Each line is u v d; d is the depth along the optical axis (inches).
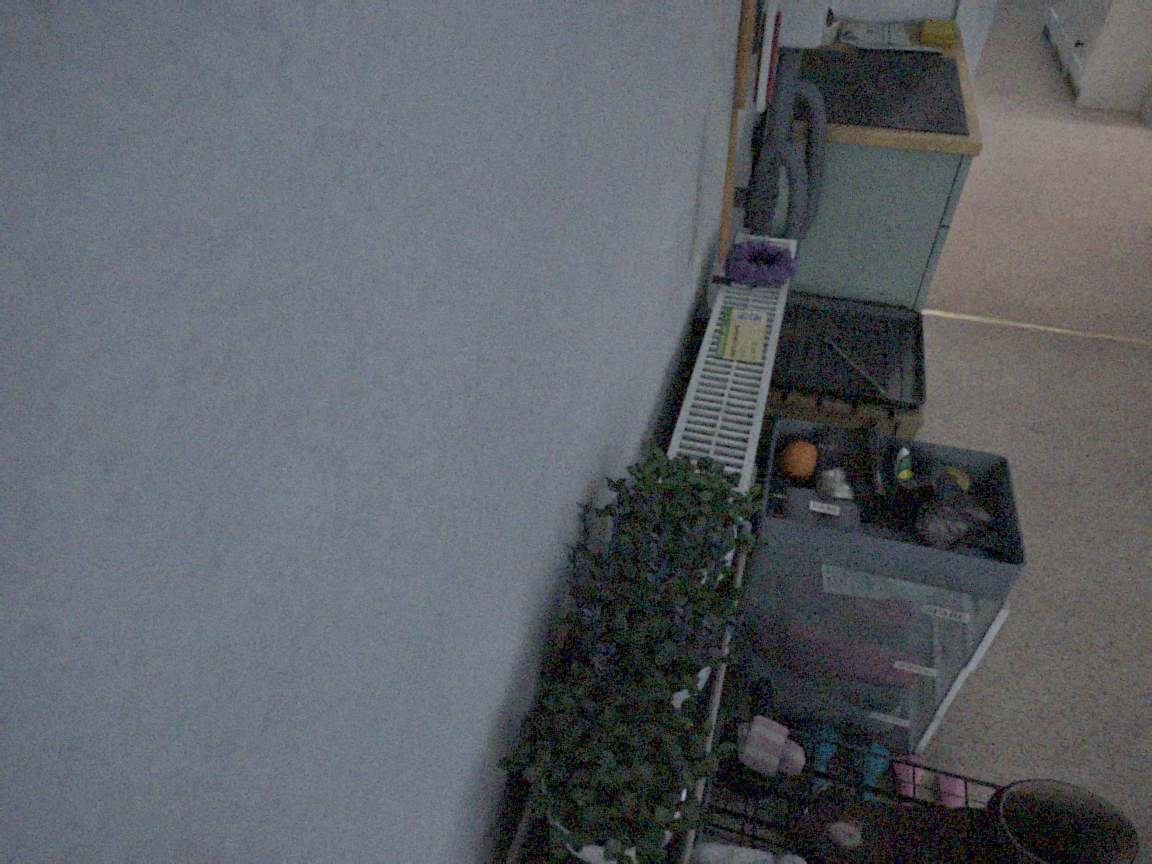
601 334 19.85
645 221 22.63
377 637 10.32
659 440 35.40
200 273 6.00
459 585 13.05
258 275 6.66
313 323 7.57
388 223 8.59
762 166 44.06
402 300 9.23
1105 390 80.73
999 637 59.14
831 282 60.73
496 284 12.09
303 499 7.98
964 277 97.67
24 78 4.41
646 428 30.71
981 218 109.23
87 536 5.43
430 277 9.84
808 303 61.06
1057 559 64.55
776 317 35.40
